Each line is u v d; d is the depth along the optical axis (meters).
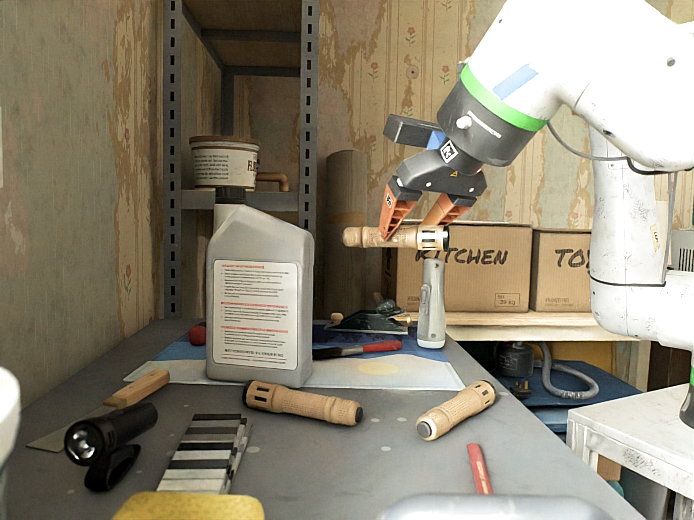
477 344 1.899
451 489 0.433
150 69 1.104
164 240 1.127
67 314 0.751
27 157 0.636
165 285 1.136
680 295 0.830
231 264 0.667
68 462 0.459
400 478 0.450
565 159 1.936
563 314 1.444
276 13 1.302
